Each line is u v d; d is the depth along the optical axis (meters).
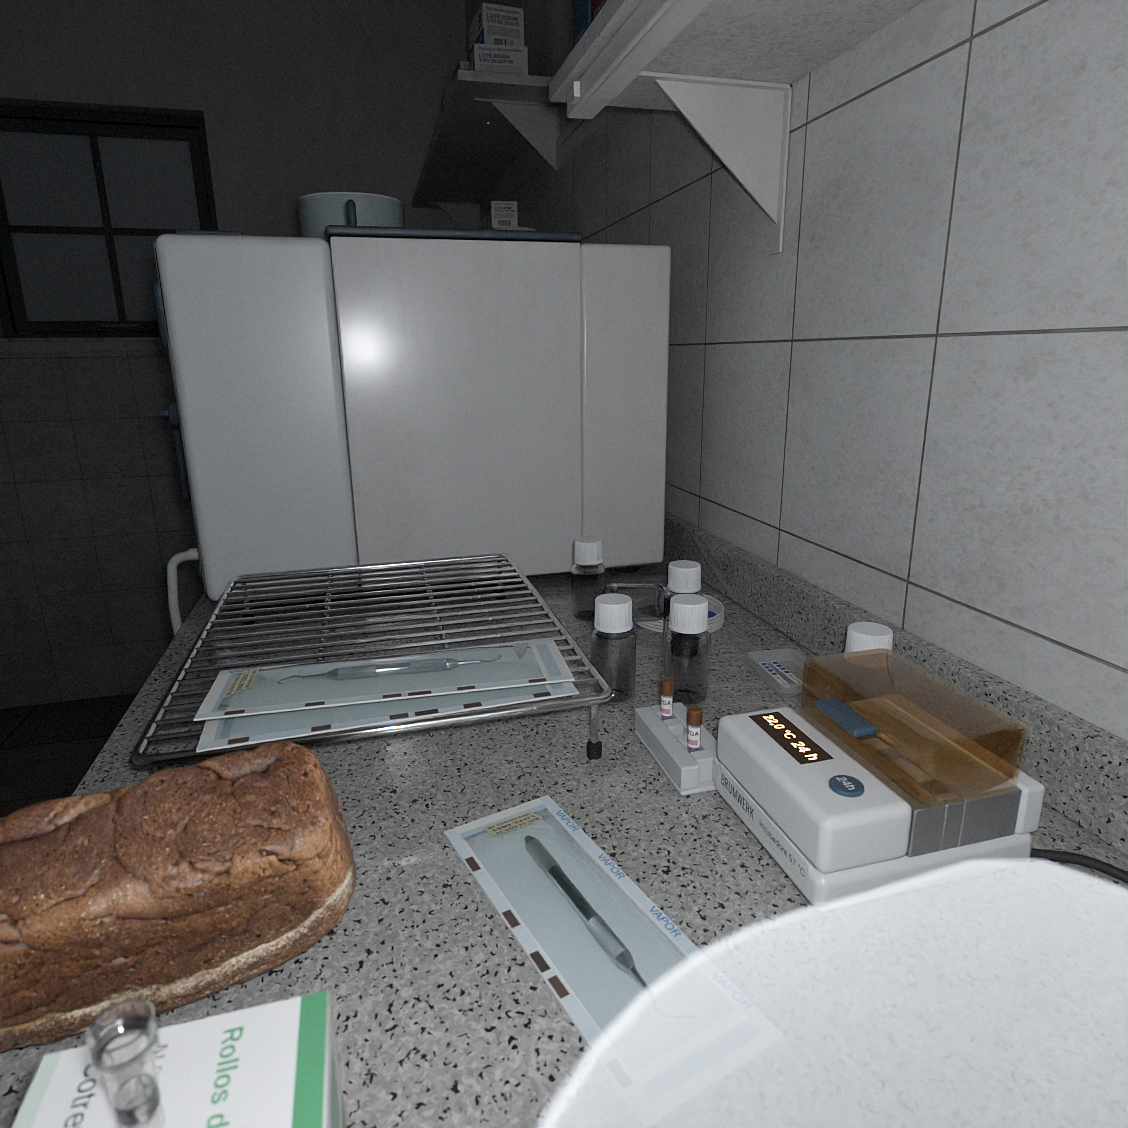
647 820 0.467
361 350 0.811
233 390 0.787
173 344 0.763
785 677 0.668
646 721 0.548
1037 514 0.490
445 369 0.840
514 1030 0.323
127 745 0.567
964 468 0.546
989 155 0.503
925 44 0.549
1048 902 0.393
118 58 2.214
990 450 0.522
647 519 0.954
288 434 0.813
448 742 0.564
